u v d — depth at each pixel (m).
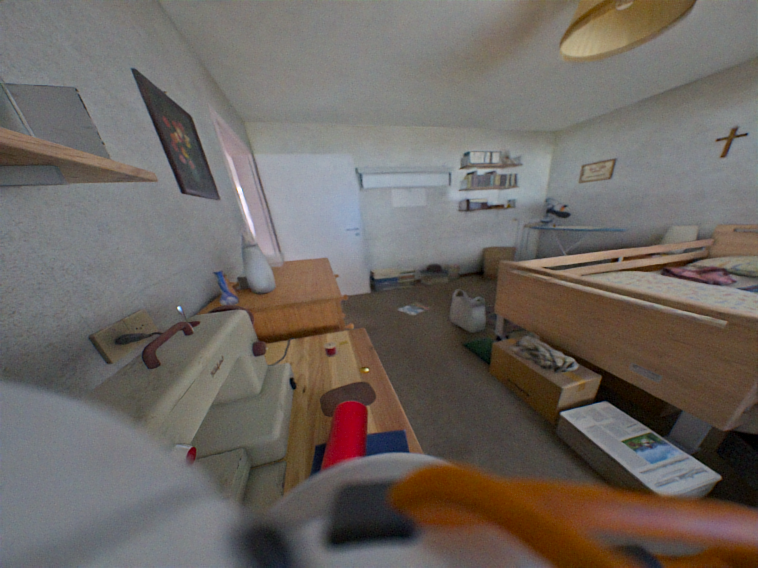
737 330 0.674
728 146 1.854
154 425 0.190
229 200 1.374
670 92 2.088
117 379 0.243
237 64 1.432
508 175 2.921
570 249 2.995
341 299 0.859
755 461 0.720
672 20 0.931
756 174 1.770
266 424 0.367
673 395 0.835
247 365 0.405
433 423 1.100
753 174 1.782
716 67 1.778
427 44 1.356
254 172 2.284
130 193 0.620
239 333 0.388
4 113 0.304
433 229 3.134
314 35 1.241
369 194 2.768
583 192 2.906
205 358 0.282
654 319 0.843
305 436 0.409
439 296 2.746
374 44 1.331
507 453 0.947
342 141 2.506
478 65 1.582
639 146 2.347
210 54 1.335
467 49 1.418
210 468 0.305
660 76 1.861
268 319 0.826
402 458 0.057
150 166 0.724
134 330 0.533
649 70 1.765
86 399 0.216
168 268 0.709
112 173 0.300
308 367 0.599
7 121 0.308
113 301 0.507
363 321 2.210
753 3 1.199
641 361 0.905
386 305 2.567
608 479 0.831
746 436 0.782
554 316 1.223
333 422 0.386
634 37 1.035
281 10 1.082
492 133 2.876
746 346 0.664
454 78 1.720
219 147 1.393
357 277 2.892
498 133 2.894
